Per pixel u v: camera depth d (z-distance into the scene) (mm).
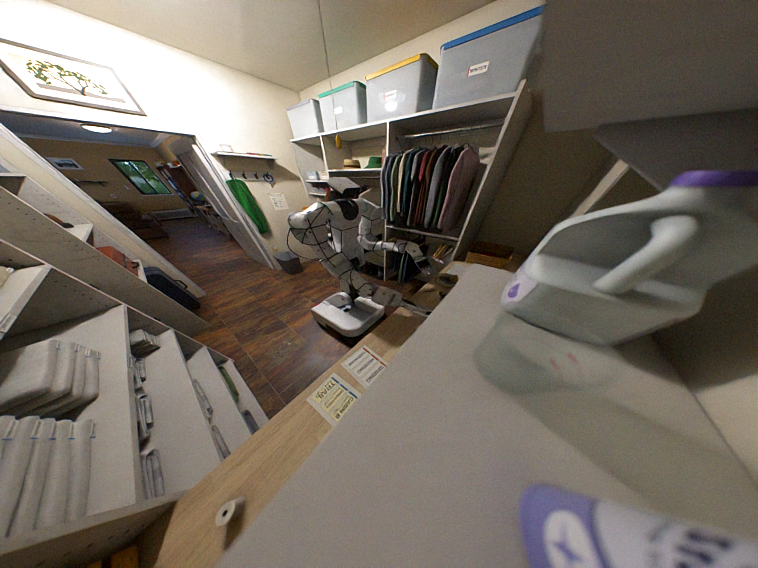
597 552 71
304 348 1507
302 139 1820
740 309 183
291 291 2267
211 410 827
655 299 176
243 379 1271
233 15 1015
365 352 665
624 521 72
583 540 77
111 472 338
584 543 76
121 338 619
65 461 322
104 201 4984
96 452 362
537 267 234
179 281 1834
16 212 818
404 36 1152
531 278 234
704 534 58
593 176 1076
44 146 4075
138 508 304
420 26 1076
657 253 152
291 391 1202
